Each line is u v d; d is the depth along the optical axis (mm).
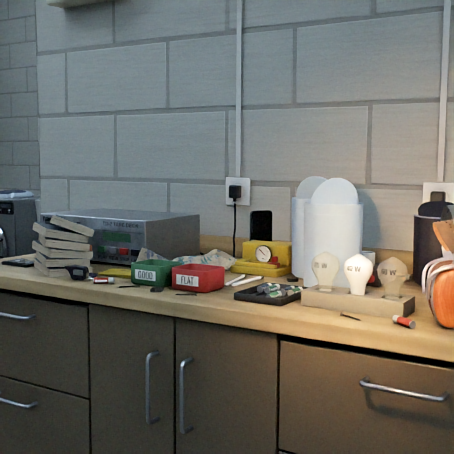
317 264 1309
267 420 1285
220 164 2001
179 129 2069
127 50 2149
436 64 1638
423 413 1119
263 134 1913
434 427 1111
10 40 6025
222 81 1970
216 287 1465
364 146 1755
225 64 1959
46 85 2358
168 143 2097
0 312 1627
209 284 1440
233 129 1964
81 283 1543
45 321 1593
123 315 1458
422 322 1194
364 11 1722
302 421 1244
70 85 2296
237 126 1946
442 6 1619
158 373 1420
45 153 2392
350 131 1772
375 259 1746
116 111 2199
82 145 2293
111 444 1514
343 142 1786
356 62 1746
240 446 1324
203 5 1981
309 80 1821
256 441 1303
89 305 1511
